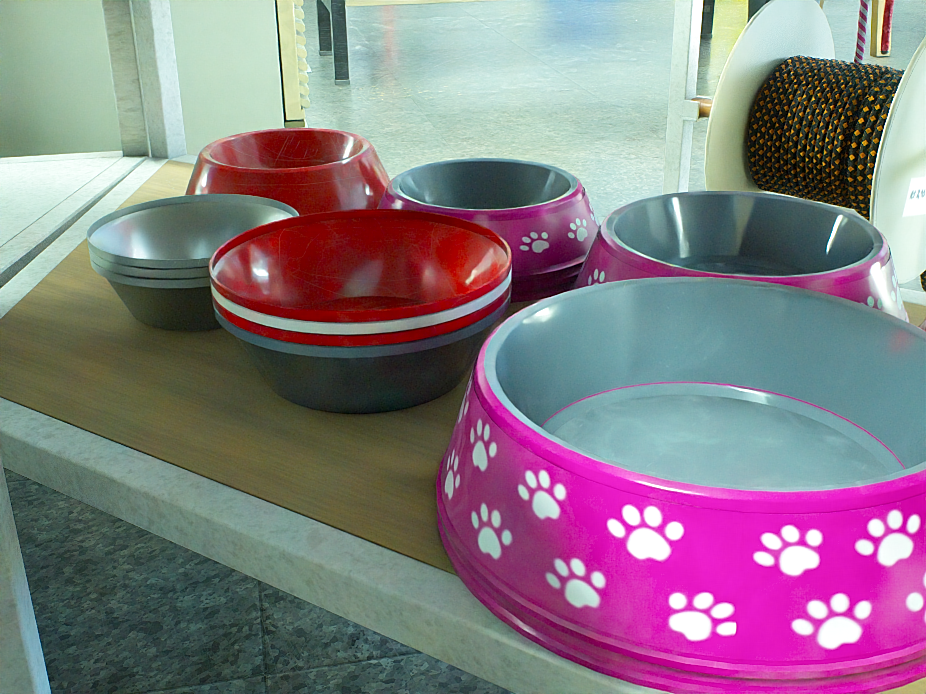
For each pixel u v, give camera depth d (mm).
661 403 547
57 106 1163
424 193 804
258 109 1206
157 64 1018
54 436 561
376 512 494
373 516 491
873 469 488
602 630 392
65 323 694
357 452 543
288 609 844
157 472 527
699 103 1375
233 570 890
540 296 721
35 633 531
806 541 370
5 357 649
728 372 553
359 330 531
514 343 500
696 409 541
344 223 672
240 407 588
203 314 669
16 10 1118
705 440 513
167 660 792
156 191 957
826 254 696
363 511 495
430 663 786
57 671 783
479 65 2889
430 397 585
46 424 572
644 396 554
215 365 636
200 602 853
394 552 466
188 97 1186
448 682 768
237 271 619
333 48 2634
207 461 537
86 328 686
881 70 1215
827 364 527
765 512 369
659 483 378
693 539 375
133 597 859
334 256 669
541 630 411
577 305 535
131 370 631
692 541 375
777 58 1286
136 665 788
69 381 619
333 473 525
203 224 756
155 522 518
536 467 405
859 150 1188
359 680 771
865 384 511
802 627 375
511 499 416
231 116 1204
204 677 776
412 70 2836
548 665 406
